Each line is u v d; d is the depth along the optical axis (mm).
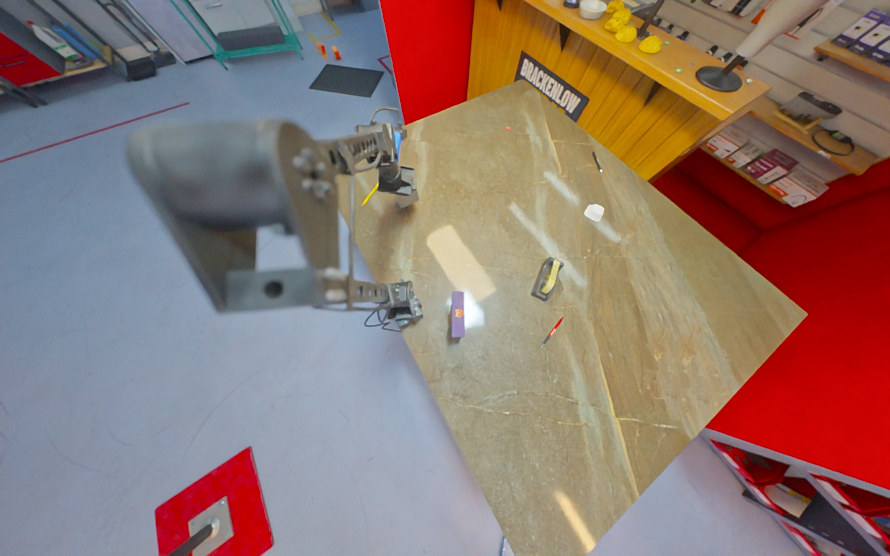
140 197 1888
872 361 639
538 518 479
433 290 674
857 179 1377
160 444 1236
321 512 1135
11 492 1152
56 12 2232
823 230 1333
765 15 597
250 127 107
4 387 1334
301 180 126
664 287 686
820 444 557
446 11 1331
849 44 1199
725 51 1534
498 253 725
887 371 600
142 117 2277
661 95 867
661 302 667
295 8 3054
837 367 678
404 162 876
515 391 572
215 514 1112
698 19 1561
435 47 1456
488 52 1460
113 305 1531
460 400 562
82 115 2279
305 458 1219
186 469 1195
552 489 497
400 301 484
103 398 1318
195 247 124
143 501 1144
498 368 592
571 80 1117
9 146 2100
